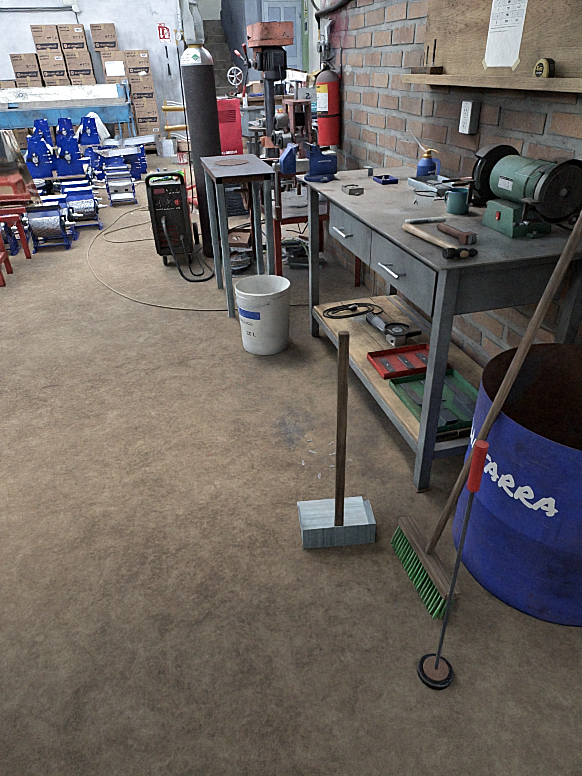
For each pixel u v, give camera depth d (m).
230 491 1.980
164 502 1.941
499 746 1.223
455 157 2.377
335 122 3.581
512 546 1.435
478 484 1.010
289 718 1.289
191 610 1.553
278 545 1.751
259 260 3.553
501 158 1.735
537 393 1.734
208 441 2.246
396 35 2.711
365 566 1.668
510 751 1.213
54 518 1.890
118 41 9.130
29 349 3.042
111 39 8.718
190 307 3.492
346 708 1.305
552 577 1.400
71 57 8.704
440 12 2.258
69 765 1.218
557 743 1.224
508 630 1.467
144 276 4.037
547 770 1.179
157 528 1.833
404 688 1.342
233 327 3.207
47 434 2.327
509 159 1.651
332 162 2.499
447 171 2.464
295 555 1.714
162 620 1.528
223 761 1.215
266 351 2.881
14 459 2.184
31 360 2.926
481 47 2.035
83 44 8.660
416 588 1.572
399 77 2.751
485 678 1.357
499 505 1.424
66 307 3.561
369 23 2.982
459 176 2.376
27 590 1.631
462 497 1.638
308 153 2.474
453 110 2.334
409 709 1.298
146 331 3.198
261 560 1.701
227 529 1.819
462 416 1.998
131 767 1.210
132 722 1.293
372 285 3.564
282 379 2.664
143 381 2.691
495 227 1.711
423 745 1.229
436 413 1.768
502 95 2.007
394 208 2.012
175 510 1.904
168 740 1.256
